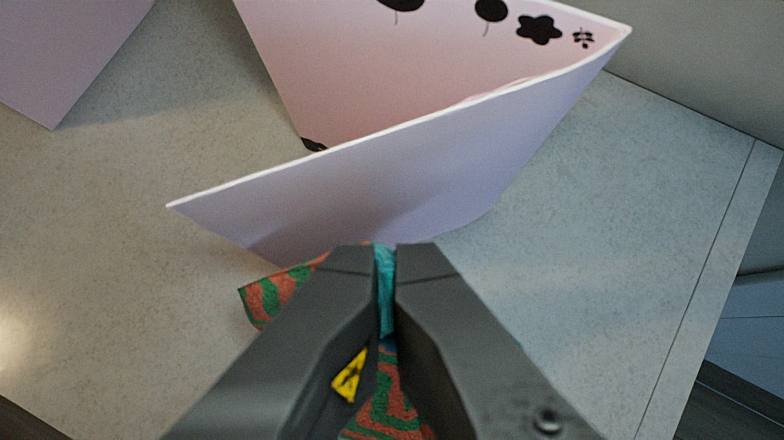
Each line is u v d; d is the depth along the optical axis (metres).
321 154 0.115
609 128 0.306
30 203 0.301
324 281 0.101
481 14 0.135
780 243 0.399
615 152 0.303
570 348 0.278
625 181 0.299
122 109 0.314
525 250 0.291
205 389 0.276
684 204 0.295
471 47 0.151
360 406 0.104
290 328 0.090
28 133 0.311
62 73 0.295
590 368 0.276
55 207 0.300
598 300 0.284
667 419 0.269
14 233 0.297
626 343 0.278
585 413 0.271
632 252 0.289
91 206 0.300
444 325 0.089
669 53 0.278
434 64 0.167
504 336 0.086
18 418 1.091
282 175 0.118
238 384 0.079
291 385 0.079
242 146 0.307
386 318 0.108
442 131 0.128
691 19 0.251
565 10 0.123
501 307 0.284
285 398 0.076
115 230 0.297
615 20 0.275
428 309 0.093
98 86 0.317
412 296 0.096
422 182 0.169
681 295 0.284
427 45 0.158
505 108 0.128
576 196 0.297
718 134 0.304
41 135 0.311
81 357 0.281
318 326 0.090
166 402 0.275
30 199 0.302
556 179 0.300
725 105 0.293
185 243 0.294
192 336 0.283
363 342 0.098
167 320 0.285
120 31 0.316
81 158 0.307
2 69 0.262
